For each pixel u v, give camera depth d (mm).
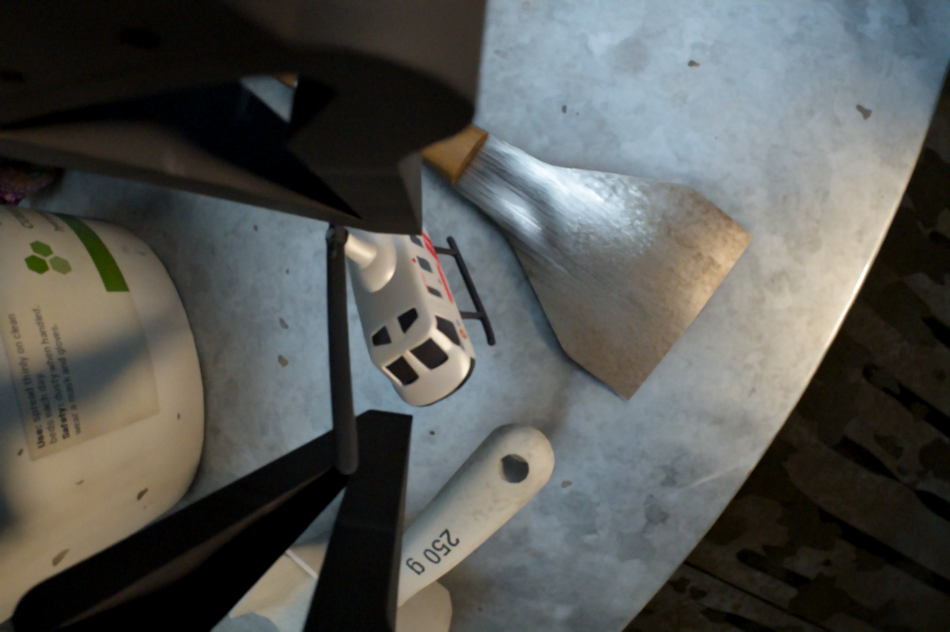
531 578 188
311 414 204
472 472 137
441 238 180
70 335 145
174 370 198
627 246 159
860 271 143
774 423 157
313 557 157
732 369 160
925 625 819
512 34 165
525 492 134
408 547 150
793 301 151
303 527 74
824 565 885
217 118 50
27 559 118
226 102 51
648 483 171
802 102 142
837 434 857
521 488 133
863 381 833
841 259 145
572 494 179
